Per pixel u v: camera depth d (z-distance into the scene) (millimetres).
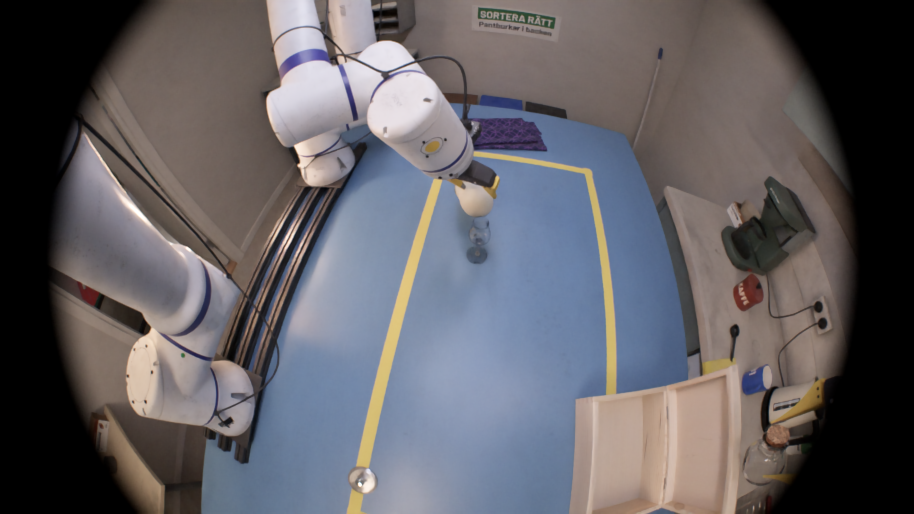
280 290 631
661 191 1655
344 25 475
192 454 916
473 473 449
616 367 552
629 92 1521
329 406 517
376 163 916
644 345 574
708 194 1110
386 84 299
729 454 191
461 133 362
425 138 310
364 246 735
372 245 736
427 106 276
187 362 303
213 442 419
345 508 390
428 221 776
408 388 547
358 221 781
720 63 755
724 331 537
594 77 1524
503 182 857
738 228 603
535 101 1842
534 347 591
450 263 706
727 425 236
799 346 371
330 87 305
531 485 427
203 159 1186
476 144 933
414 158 354
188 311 279
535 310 637
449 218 781
